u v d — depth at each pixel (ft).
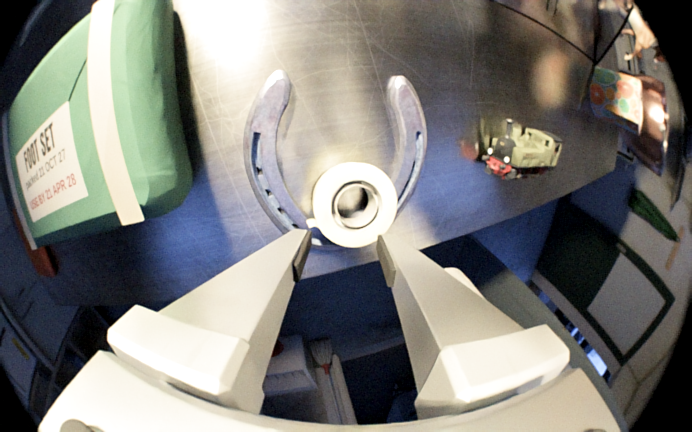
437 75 0.458
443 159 0.568
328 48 0.394
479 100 0.506
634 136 0.434
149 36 0.208
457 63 0.449
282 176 0.503
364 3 0.353
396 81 0.436
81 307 2.779
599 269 3.867
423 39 0.411
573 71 0.494
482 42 0.425
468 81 0.476
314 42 0.383
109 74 0.191
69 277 0.449
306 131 0.469
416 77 0.454
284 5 0.329
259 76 0.394
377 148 0.519
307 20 0.356
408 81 0.440
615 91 0.361
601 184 3.862
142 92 0.244
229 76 0.379
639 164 1.973
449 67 0.452
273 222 0.528
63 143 0.198
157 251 0.510
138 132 0.263
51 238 0.265
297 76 0.411
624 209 2.904
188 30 0.303
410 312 0.169
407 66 0.439
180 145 0.360
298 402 4.864
